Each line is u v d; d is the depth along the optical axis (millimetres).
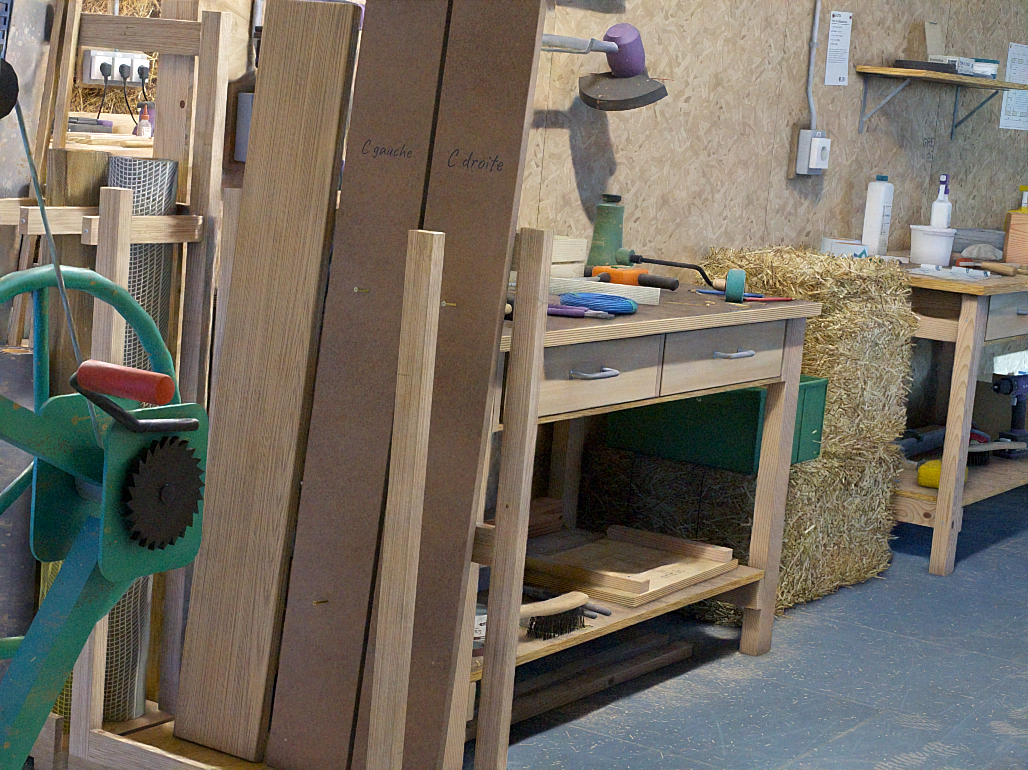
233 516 3458
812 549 5071
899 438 6356
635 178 4995
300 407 3386
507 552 3250
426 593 3253
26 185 3719
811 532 5029
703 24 5167
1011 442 6171
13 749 1486
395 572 2999
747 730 4007
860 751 3938
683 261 5273
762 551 4517
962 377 5436
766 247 5675
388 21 3307
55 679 1512
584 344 3692
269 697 3434
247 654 3438
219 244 3737
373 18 3323
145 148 7095
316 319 3383
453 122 3236
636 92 4546
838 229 6070
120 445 1499
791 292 5085
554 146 4658
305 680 3381
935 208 6469
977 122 6905
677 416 4805
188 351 3589
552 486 4804
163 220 3462
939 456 6241
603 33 4763
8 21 3681
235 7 3674
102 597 1541
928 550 5819
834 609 5037
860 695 4315
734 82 5359
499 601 3266
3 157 3662
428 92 3263
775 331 4367
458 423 3224
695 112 5203
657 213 5117
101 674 3375
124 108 7823
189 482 1555
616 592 4108
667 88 5061
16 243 3720
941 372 6857
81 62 7515
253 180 3444
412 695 3265
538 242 3173
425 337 2937
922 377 6839
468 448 3213
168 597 3662
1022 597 5342
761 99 5508
